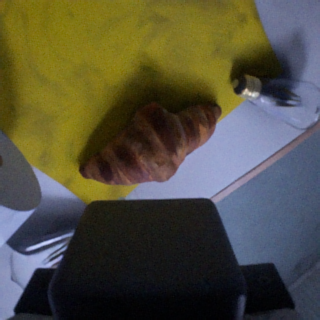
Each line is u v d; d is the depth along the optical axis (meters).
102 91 0.270
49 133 0.266
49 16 0.215
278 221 2.548
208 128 0.303
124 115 0.294
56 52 0.233
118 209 0.069
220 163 0.394
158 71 0.286
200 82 0.314
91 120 0.280
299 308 3.526
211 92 0.327
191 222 0.062
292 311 0.061
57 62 0.238
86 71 0.254
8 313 0.358
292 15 0.324
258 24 0.308
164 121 0.264
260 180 2.077
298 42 0.351
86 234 0.058
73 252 0.052
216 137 0.367
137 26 0.253
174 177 0.368
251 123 0.384
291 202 2.489
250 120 0.380
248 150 0.408
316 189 2.626
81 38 0.237
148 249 0.053
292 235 2.884
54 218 0.317
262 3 0.297
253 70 0.339
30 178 0.223
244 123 0.378
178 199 0.073
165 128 0.262
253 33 0.311
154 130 0.263
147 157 0.270
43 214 0.308
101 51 0.251
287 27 0.331
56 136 0.271
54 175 0.290
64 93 0.254
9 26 0.204
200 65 0.304
